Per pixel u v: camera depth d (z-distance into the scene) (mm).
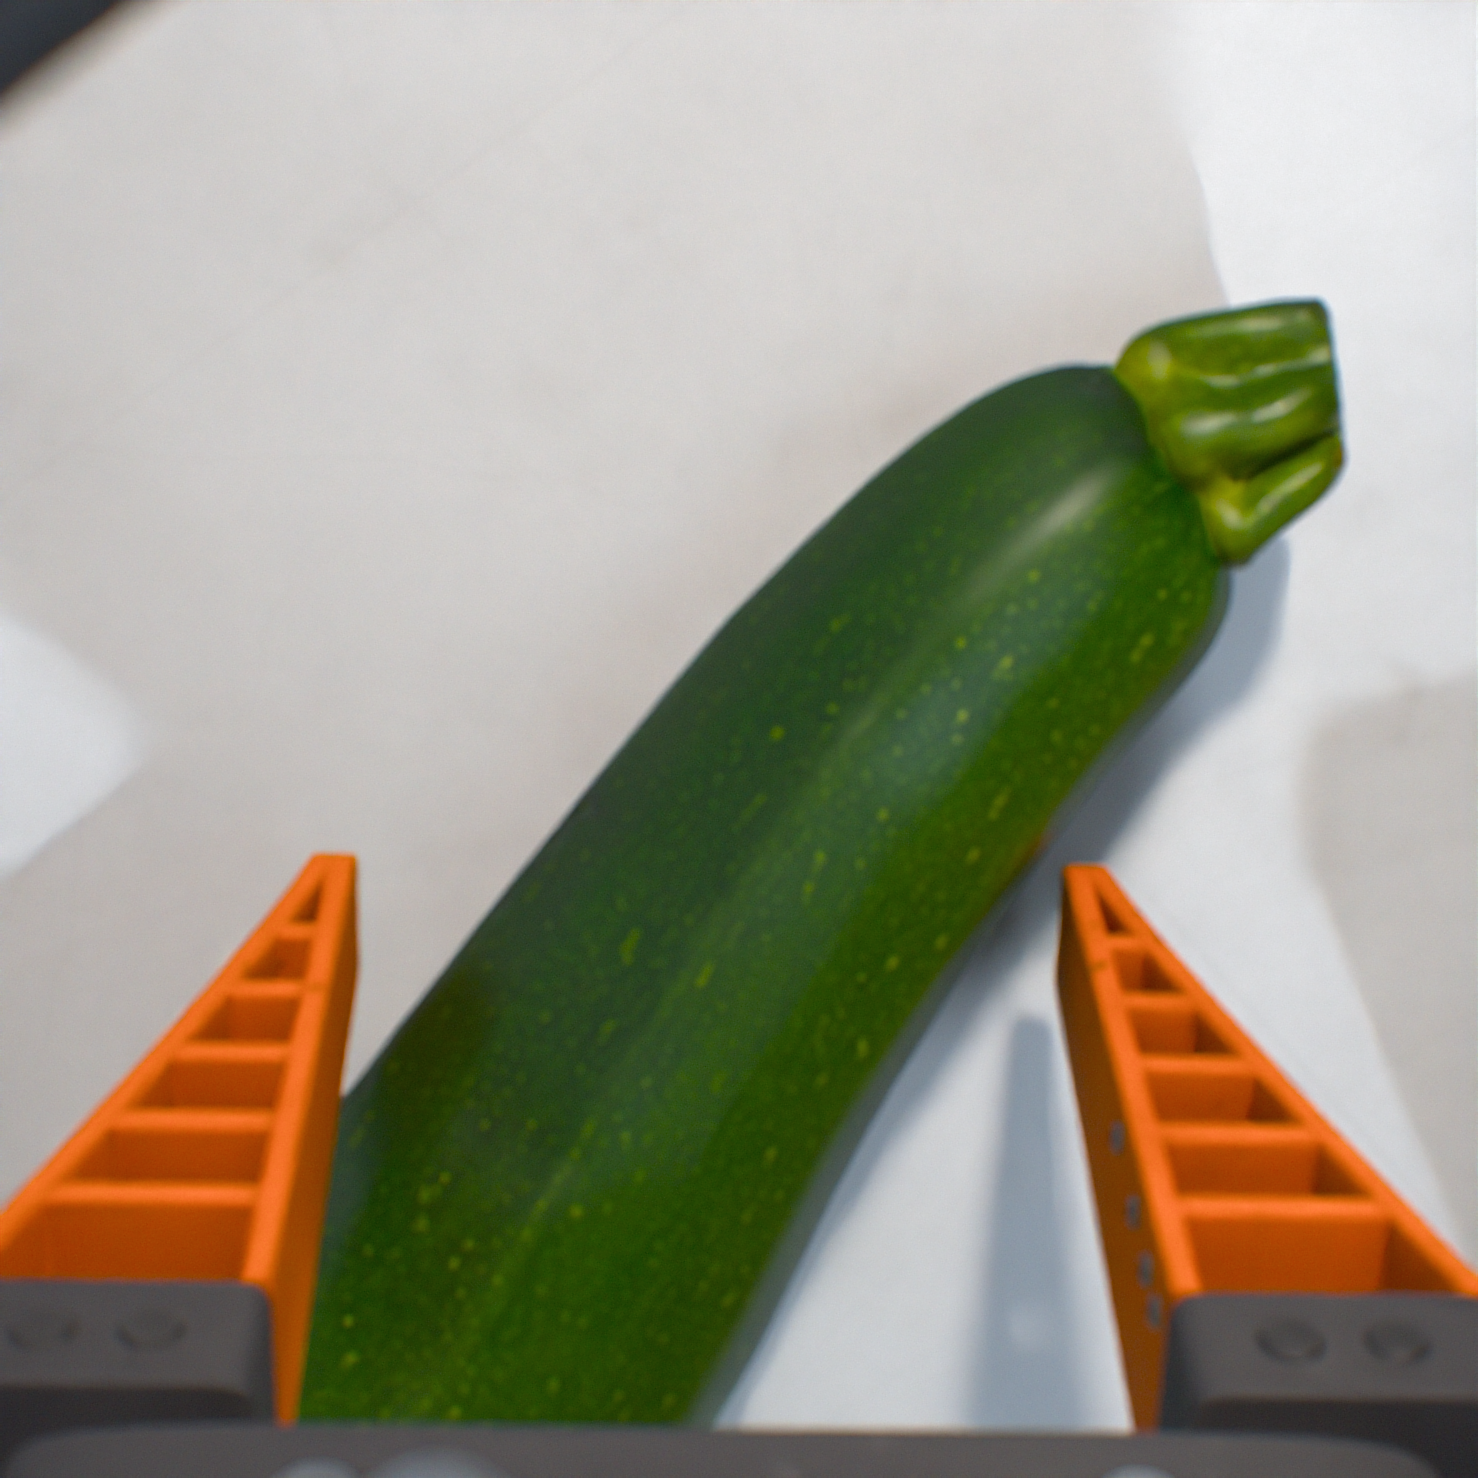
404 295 325
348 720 329
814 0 323
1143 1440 225
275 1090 274
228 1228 254
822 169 325
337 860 307
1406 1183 336
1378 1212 256
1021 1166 335
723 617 329
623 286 325
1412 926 334
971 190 325
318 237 324
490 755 329
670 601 328
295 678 328
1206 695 331
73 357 324
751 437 327
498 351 326
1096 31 324
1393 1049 335
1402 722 332
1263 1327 240
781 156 325
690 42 323
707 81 324
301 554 327
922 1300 336
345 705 328
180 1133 263
